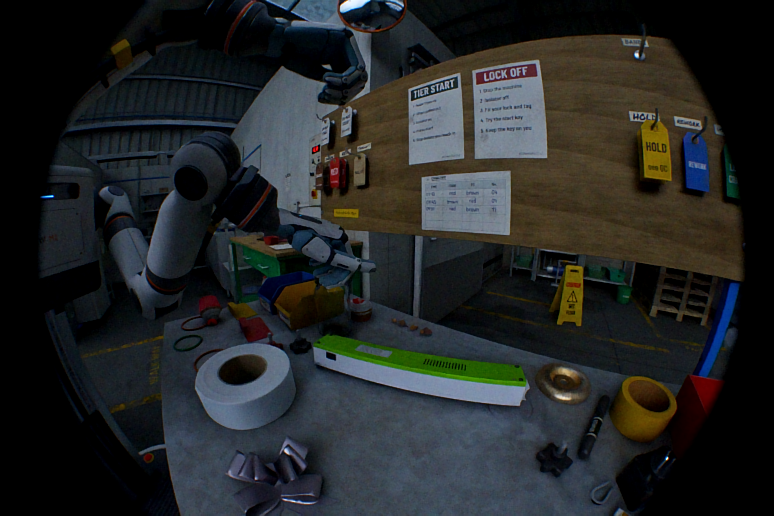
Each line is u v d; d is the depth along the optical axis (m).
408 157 0.542
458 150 0.454
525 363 0.383
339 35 0.153
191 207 0.178
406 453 0.223
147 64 2.228
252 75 4.292
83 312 1.146
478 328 2.108
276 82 2.338
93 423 0.214
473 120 0.418
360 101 0.619
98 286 0.249
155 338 1.489
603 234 0.296
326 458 0.210
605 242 0.295
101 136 1.993
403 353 0.374
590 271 2.877
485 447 0.221
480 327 2.125
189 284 3.146
